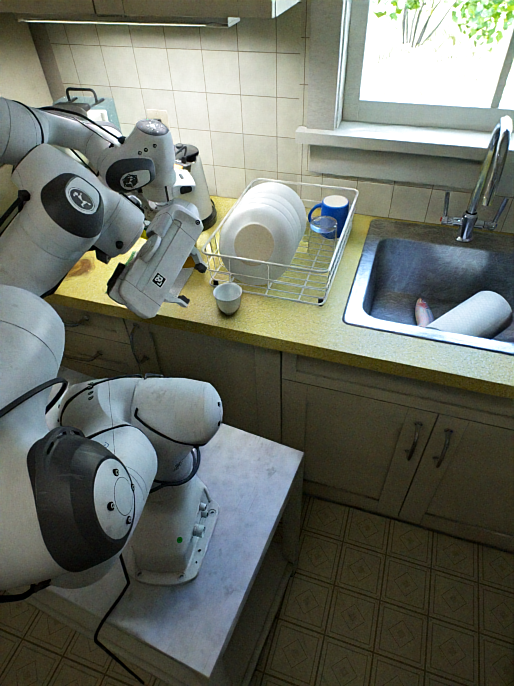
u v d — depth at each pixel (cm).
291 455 104.4
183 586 85.3
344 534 163.4
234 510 95.5
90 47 135.3
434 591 149.2
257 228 111.5
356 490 149.7
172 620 81.4
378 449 130.6
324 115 126.5
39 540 35.1
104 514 36.7
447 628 141.6
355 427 127.0
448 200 125.9
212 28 121.6
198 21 97.2
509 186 124.1
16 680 136.0
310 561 157.2
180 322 112.6
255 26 118.1
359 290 116.8
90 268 128.3
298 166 140.0
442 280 137.4
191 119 140.6
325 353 104.0
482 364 97.7
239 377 128.2
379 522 166.0
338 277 121.4
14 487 35.9
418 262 136.2
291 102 128.0
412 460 127.8
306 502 172.5
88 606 83.5
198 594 84.2
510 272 129.3
